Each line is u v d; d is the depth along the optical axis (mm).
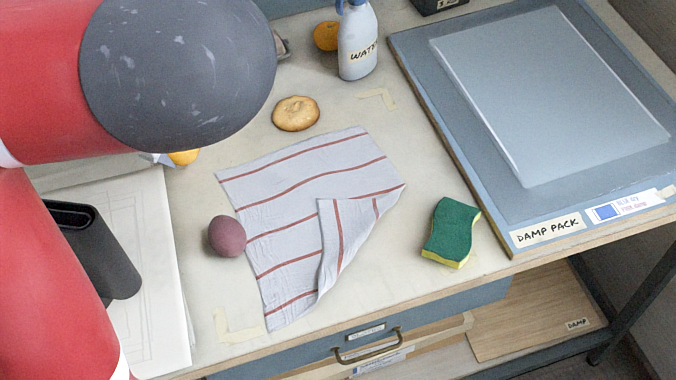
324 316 954
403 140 1143
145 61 342
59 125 356
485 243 1015
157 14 345
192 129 368
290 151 1136
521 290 1679
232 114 372
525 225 1010
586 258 1918
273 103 1207
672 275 1365
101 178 1097
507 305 1656
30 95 344
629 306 1521
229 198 1083
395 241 1024
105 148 379
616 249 1746
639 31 1406
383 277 987
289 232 1040
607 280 1839
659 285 1392
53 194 1080
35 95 344
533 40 1232
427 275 986
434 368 1580
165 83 346
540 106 1134
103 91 345
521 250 985
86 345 491
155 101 350
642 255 1638
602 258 1830
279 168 1111
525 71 1185
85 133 363
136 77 343
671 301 1577
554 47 1218
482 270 988
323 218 1051
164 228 1032
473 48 1225
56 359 473
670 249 1310
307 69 1256
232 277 997
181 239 1041
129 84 344
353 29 1133
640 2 1376
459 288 988
